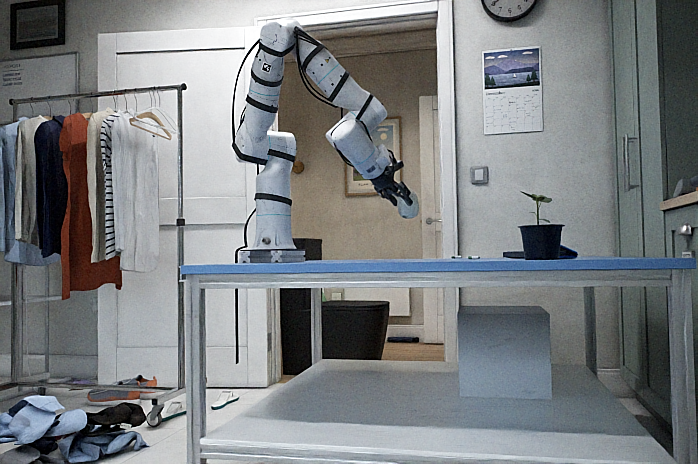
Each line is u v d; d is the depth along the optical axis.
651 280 1.415
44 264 3.078
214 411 2.852
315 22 3.416
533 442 1.566
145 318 3.404
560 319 3.078
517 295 3.131
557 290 3.086
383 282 1.551
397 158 5.118
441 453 1.505
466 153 3.216
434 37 5.043
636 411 2.727
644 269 1.420
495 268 1.483
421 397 2.082
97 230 2.698
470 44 3.231
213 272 1.643
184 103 3.434
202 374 1.677
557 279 1.469
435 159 4.932
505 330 2.062
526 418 1.795
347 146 1.937
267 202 2.097
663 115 2.172
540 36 3.148
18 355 3.269
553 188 3.108
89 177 2.703
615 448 1.508
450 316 3.187
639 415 2.659
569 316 3.069
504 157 3.170
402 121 5.127
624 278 1.436
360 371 2.569
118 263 3.118
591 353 2.610
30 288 3.816
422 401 2.025
